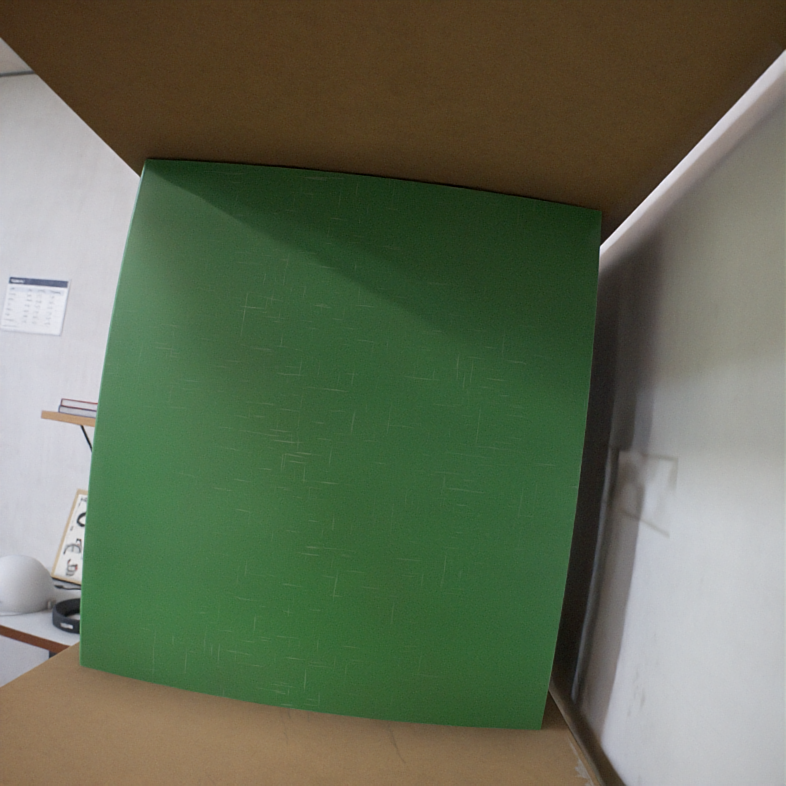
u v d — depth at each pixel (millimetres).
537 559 353
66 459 2027
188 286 355
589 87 241
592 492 470
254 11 211
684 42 197
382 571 348
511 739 330
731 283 275
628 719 317
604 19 194
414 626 347
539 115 272
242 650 341
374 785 264
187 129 320
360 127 306
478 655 347
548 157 314
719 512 262
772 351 233
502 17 203
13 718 249
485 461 355
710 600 255
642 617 330
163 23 219
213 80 266
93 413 1743
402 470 353
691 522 290
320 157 348
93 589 339
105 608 338
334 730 319
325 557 347
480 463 355
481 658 347
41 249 2087
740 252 267
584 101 253
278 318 356
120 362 349
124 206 2100
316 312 357
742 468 247
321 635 344
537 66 232
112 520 342
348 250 361
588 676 402
